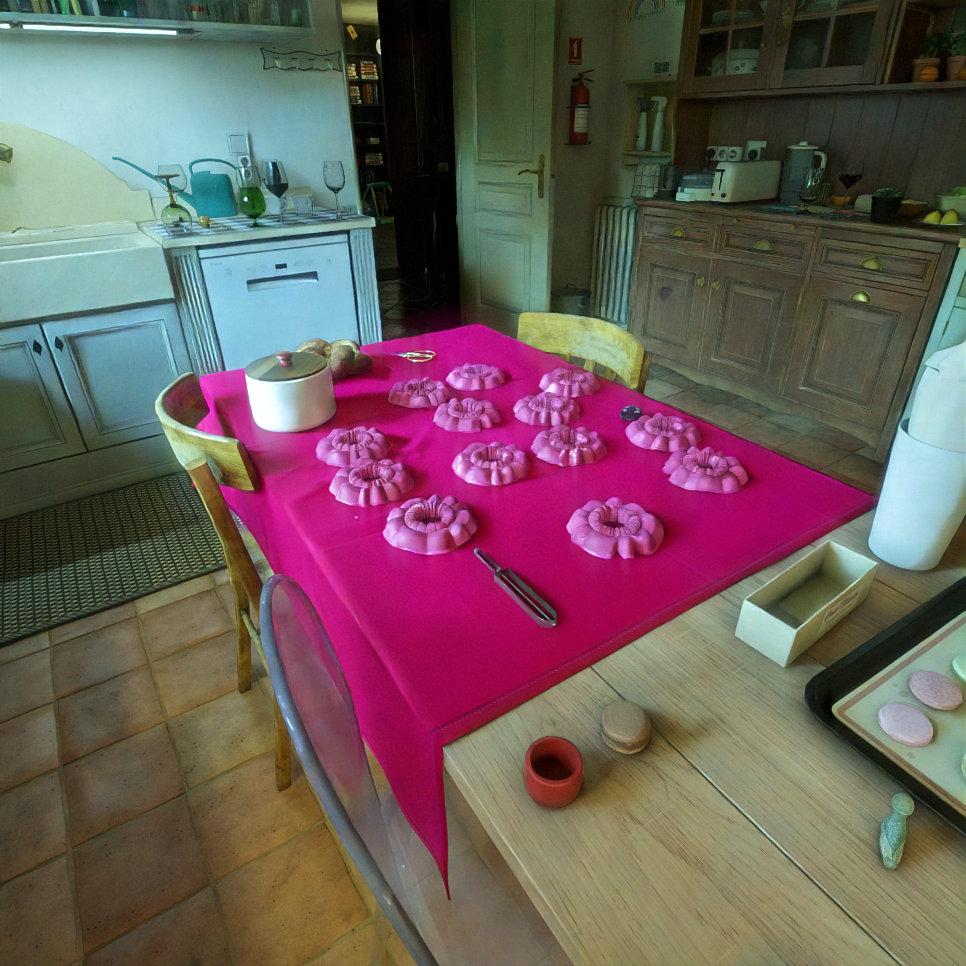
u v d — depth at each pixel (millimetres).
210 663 1610
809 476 925
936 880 427
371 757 1363
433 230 4553
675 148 3111
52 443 2229
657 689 581
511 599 694
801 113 2793
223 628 1723
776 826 464
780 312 2689
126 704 1495
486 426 1090
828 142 2737
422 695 576
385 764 759
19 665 1607
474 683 589
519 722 551
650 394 3190
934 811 455
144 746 1391
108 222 2506
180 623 1744
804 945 395
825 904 416
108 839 1204
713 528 811
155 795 1286
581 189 3866
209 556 2010
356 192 3068
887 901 416
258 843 1197
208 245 2343
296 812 1252
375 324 2771
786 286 2629
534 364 1379
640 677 594
